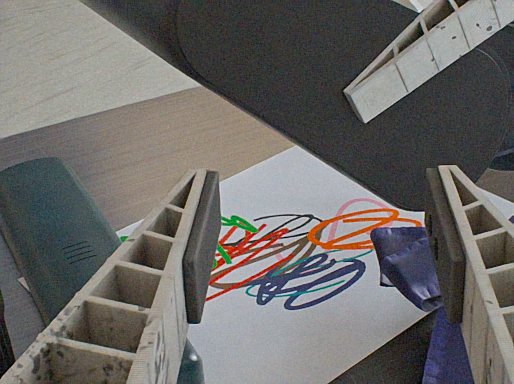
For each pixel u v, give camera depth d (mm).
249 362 305
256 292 337
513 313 107
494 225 132
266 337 315
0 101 2627
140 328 111
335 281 340
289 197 393
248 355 308
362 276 342
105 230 348
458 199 138
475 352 116
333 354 306
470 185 143
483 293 111
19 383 99
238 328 320
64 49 2941
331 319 321
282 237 367
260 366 303
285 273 346
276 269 349
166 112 473
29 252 340
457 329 300
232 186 403
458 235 129
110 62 2826
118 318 112
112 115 474
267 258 355
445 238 129
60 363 105
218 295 337
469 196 141
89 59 2857
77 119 472
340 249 357
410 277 300
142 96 2599
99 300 113
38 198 368
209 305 332
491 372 105
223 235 371
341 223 373
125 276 122
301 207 385
